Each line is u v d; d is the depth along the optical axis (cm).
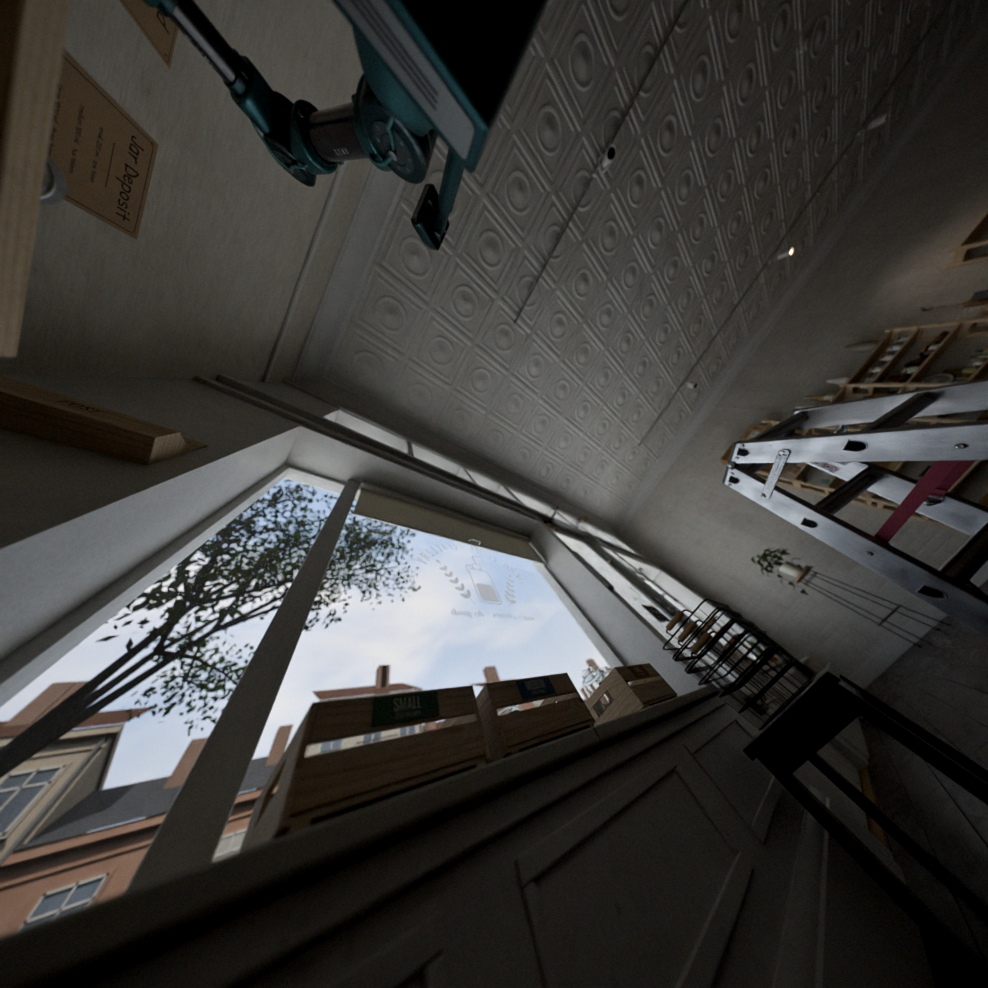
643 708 68.5
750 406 415.1
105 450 51.9
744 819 53.6
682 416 464.0
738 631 303.0
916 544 253.3
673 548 427.5
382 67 30.6
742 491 92.2
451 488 179.4
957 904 49.0
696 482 437.4
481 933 25.2
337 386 232.7
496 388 298.1
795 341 399.1
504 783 35.0
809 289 410.3
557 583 182.8
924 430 53.9
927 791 78.1
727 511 387.2
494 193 222.4
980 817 59.1
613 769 48.7
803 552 310.7
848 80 313.8
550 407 338.9
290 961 19.7
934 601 62.2
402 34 24.1
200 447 69.8
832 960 37.7
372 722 33.9
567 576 181.3
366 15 24.2
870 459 62.2
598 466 428.5
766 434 88.5
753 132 293.4
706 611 333.4
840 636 268.2
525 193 231.2
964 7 338.5
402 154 42.2
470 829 30.4
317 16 90.0
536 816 35.9
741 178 311.9
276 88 87.5
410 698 39.1
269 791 33.2
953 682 120.5
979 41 355.3
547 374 316.8
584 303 298.0
